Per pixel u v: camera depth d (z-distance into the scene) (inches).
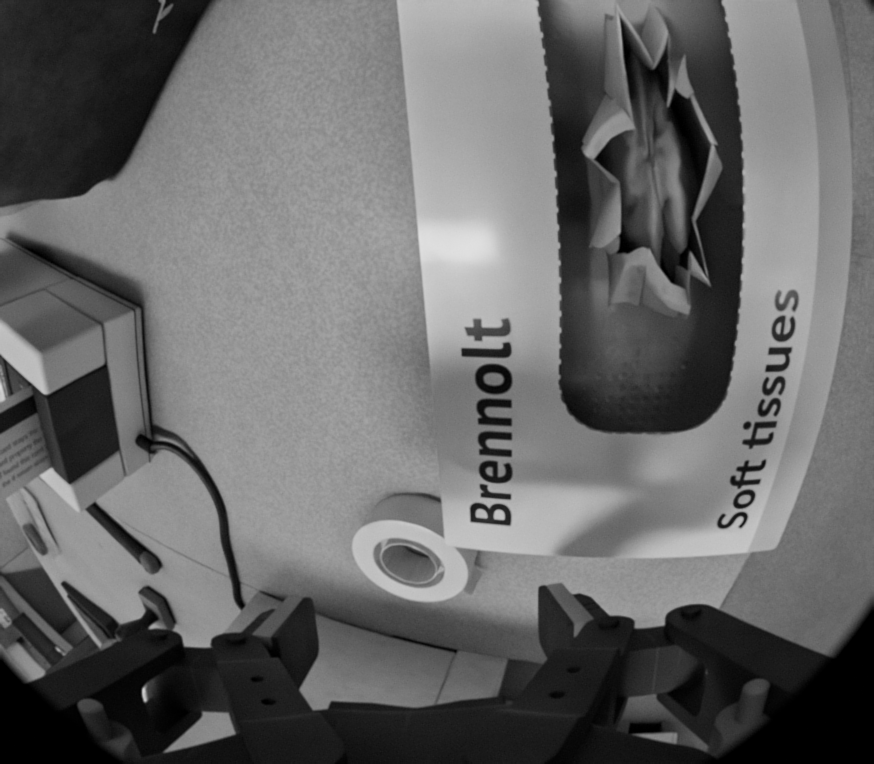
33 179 6.23
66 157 6.58
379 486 8.55
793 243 3.66
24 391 7.04
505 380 5.03
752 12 3.14
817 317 3.73
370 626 10.18
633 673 2.97
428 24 4.21
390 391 7.86
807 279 3.69
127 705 2.15
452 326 5.05
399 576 8.20
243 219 7.84
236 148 7.51
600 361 5.56
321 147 7.04
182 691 2.90
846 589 32.34
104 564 15.44
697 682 2.73
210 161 7.74
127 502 12.32
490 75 4.20
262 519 10.03
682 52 4.24
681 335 5.16
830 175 3.32
